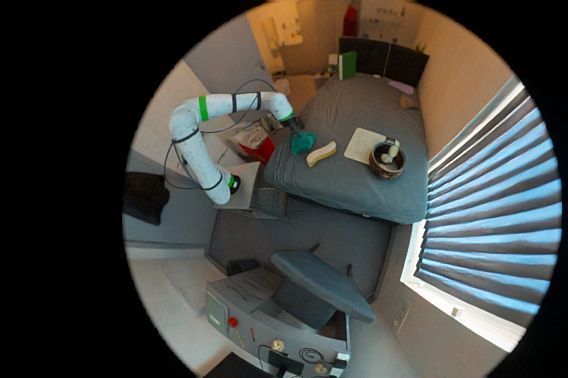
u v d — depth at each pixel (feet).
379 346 1.616
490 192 1.004
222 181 1.430
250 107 1.266
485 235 0.970
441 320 0.995
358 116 2.690
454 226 1.683
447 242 1.744
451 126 1.695
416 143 2.511
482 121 0.993
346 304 1.022
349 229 4.191
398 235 3.607
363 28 3.096
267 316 1.661
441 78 1.715
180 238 2.404
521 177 0.510
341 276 2.313
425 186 2.268
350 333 2.508
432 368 0.572
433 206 2.435
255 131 4.229
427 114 2.764
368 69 3.303
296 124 1.938
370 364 1.262
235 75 2.112
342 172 2.321
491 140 0.899
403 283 2.395
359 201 2.281
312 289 1.052
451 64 1.135
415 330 1.318
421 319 1.350
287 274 1.082
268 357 1.143
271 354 1.171
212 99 0.749
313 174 2.319
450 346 0.617
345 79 3.234
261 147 3.698
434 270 1.804
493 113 0.741
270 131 5.279
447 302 1.318
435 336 0.912
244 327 1.317
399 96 3.021
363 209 2.484
